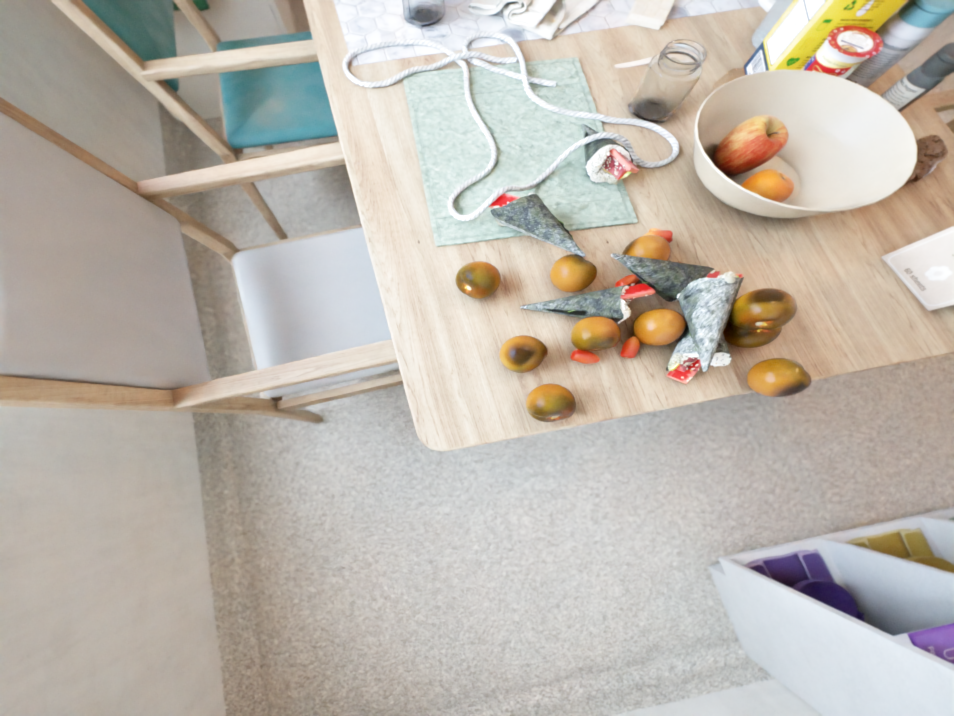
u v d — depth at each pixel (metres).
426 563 1.101
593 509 1.137
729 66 0.600
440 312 0.493
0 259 0.408
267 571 1.097
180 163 1.445
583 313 0.463
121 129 1.171
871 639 0.649
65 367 0.429
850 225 0.524
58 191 0.496
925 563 0.969
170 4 0.859
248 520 1.133
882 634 0.633
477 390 0.466
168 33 0.819
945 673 0.549
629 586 1.083
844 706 0.748
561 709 0.968
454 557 1.104
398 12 0.633
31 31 0.941
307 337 0.801
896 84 0.526
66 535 0.692
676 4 0.635
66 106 0.982
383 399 1.227
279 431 1.201
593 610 1.067
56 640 0.631
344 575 1.093
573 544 1.112
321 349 0.796
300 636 1.054
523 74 0.572
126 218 0.587
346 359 0.575
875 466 1.166
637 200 0.536
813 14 0.477
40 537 0.651
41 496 0.670
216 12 1.186
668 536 1.117
